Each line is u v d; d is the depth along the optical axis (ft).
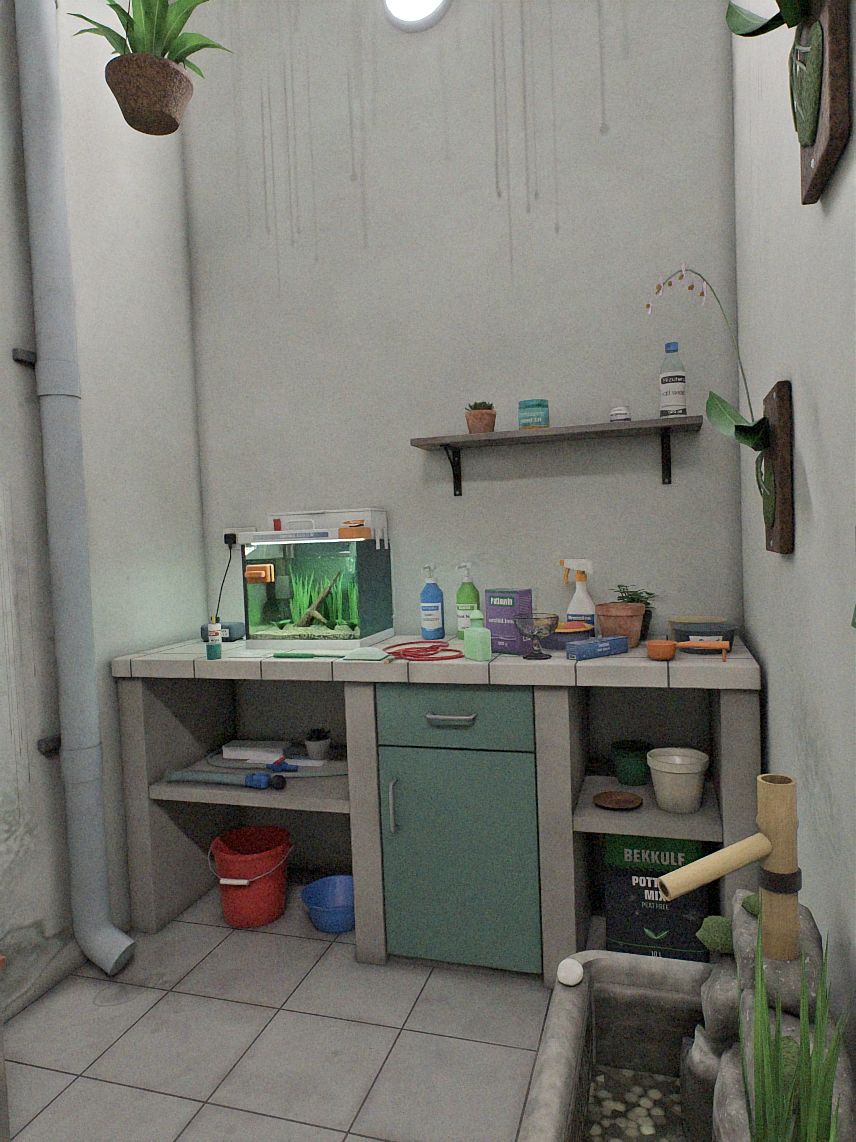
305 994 5.946
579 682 5.616
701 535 6.849
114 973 6.251
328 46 7.634
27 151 5.927
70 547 6.070
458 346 7.413
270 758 7.575
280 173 7.867
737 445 6.718
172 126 6.036
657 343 6.868
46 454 6.037
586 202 6.982
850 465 2.810
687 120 6.690
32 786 6.038
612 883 6.237
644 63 6.768
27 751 5.999
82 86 6.757
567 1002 3.495
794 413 3.949
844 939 3.105
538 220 7.119
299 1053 5.263
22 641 5.979
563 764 5.752
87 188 6.786
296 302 7.895
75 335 6.165
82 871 6.174
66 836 6.365
